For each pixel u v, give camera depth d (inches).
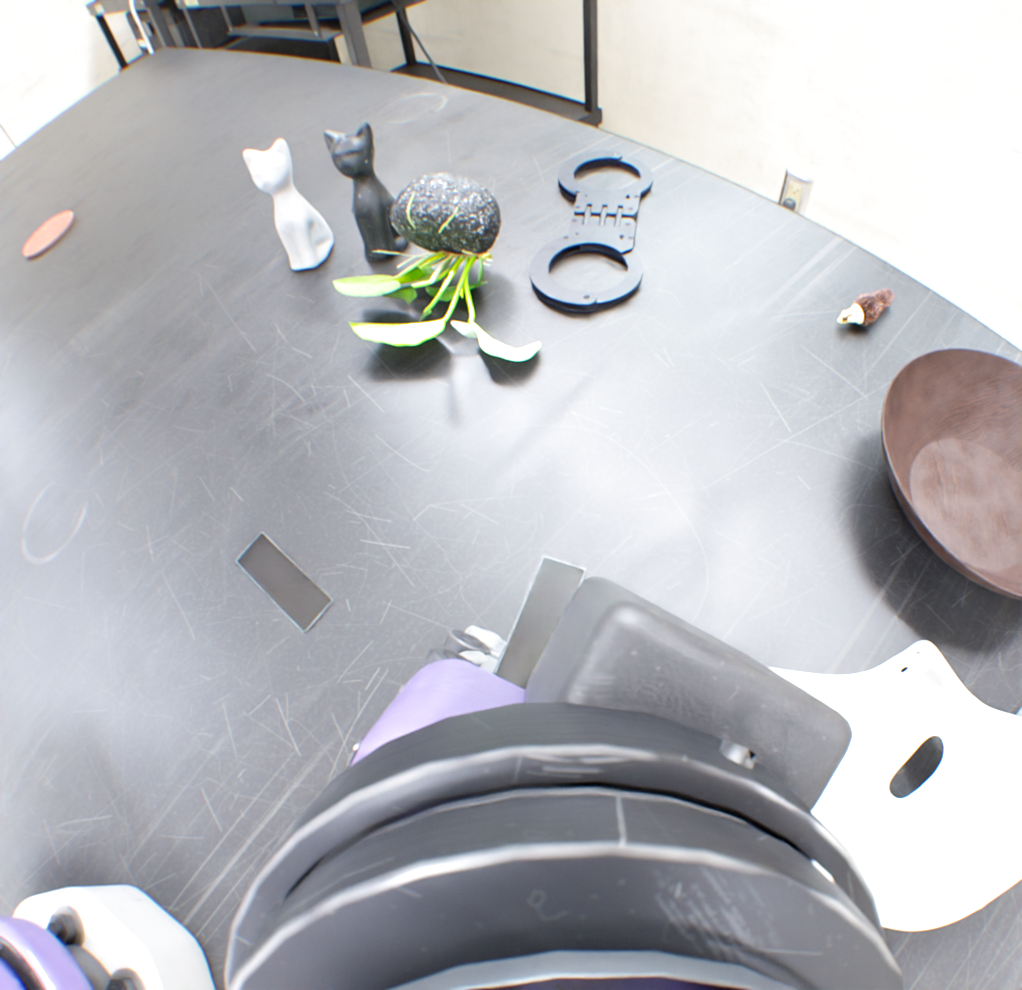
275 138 19.83
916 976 10.30
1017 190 31.29
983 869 9.61
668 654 2.24
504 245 16.57
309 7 25.98
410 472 13.72
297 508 13.35
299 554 12.95
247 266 16.50
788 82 35.30
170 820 10.78
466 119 19.65
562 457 13.93
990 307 40.39
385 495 13.50
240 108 21.51
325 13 28.87
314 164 18.72
